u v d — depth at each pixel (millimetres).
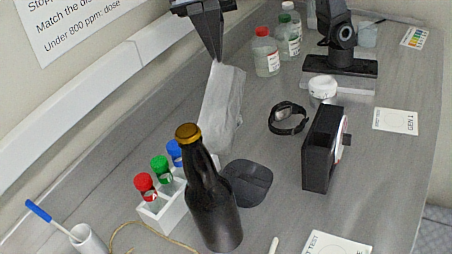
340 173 587
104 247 521
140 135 740
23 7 441
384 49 879
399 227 477
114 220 591
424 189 518
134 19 659
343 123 550
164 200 553
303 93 782
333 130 529
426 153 576
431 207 1423
